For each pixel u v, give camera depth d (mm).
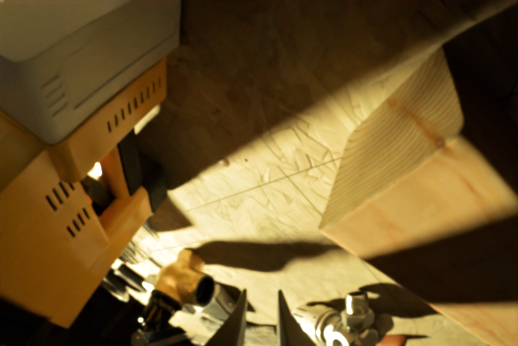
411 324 355
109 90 160
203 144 282
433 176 100
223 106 241
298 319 397
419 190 107
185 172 325
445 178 98
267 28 182
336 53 175
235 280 471
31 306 175
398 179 108
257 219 328
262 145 252
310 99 205
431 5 132
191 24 201
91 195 244
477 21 126
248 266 416
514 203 91
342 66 179
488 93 138
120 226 278
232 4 179
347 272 327
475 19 126
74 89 134
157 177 314
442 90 113
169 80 246
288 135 234
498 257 109
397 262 138
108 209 276
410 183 107
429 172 100
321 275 354
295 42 181
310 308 401
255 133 247
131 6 140
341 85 188
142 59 175
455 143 89
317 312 374
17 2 125
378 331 322
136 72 177
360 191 131
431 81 129
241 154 270
